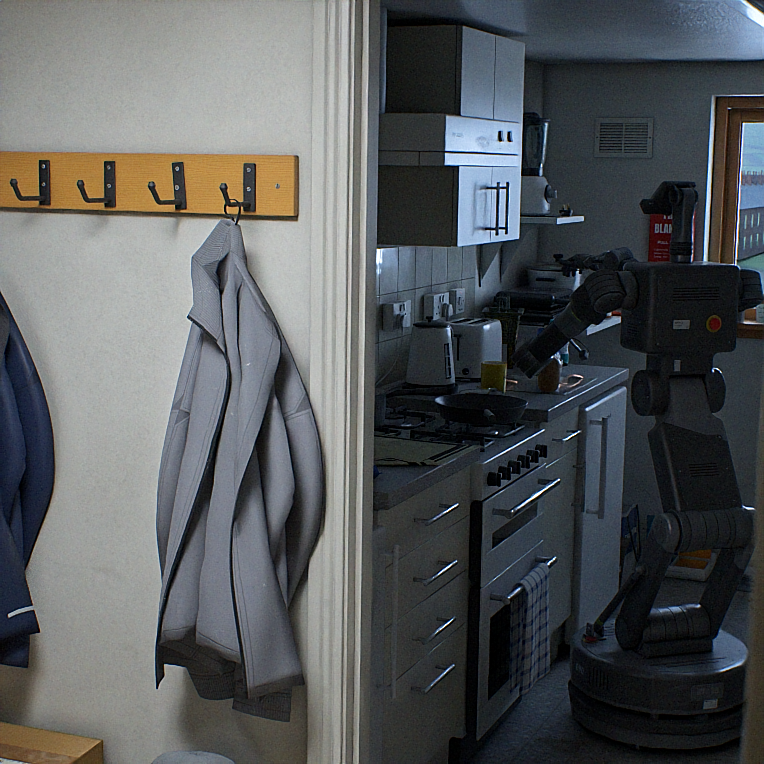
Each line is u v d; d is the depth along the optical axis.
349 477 2.287
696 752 3.924
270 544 2.255
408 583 3.259
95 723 2.561
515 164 4.043
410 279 4.639
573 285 5.583
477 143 3.735
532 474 4.006
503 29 4.406
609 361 5.883
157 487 2.439
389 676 3.193
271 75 2.247
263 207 2.263
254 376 2.202
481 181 4.331
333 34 2.179
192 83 2.306
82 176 2.395
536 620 3.891
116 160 2.364
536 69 5.737
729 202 5.729
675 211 3.877
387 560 3.130
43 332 2.493
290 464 2.225
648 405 3.856
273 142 2.261
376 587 2.992
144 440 2.437
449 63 4.113
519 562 3.953
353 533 2.319
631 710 3.911
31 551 2.564
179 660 2.381
